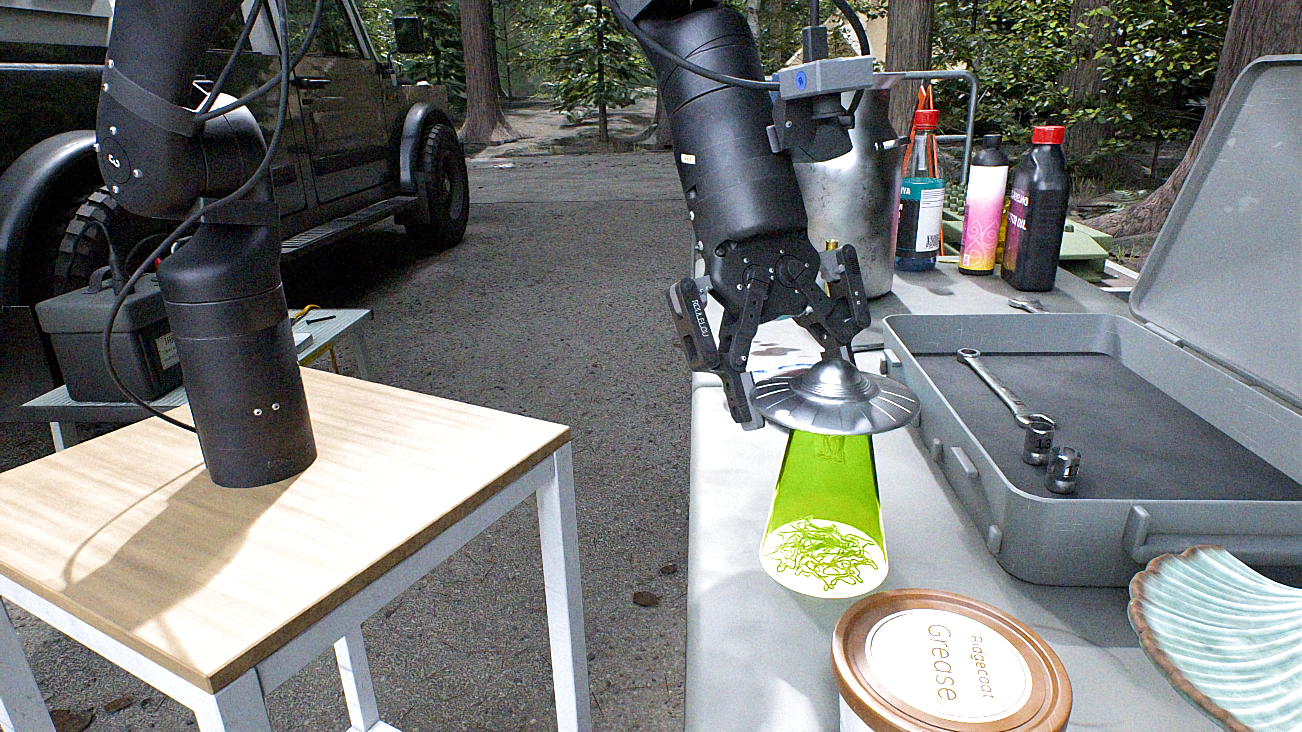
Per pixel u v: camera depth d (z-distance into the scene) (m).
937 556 0.501
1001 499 0.468
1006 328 0.775
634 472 2.153
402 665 1.459
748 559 0.504
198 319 0.613
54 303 1.427
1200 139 4.214
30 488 0.681
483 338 3.335
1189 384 0.647
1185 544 0.431
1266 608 0.356
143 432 0.787
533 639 1.522
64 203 2.150
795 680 0.402
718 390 0.778
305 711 1.362
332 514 0.624
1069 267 1.644
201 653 0.474
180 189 0.569
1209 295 0.668
